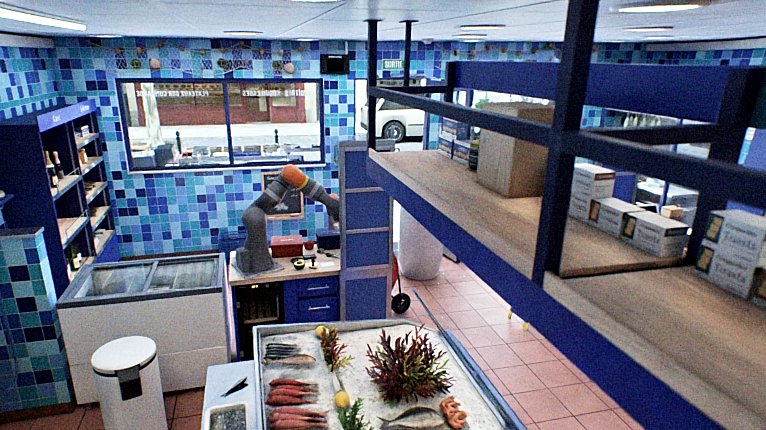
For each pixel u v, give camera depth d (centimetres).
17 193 377.3
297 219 612.7
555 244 102.2
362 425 177.9
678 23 258.0
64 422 330.9
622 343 83.2
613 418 336.3
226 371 237.8
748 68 100.1
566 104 92.9
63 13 204.1
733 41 540.9
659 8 158.3
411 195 182.9
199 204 578.6
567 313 96.8
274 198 341.8
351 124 591.1
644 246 121.0
